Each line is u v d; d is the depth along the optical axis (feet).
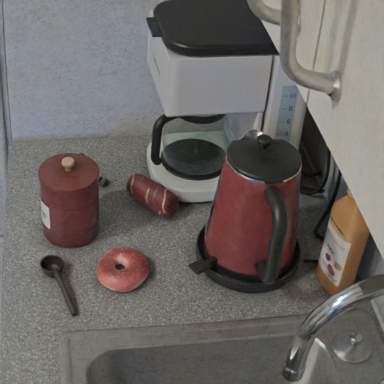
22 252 4.071
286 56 1.454
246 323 3.767
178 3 4.182
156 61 4.159
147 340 3.643
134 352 3.632
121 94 4.863
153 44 4.213
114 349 3.596
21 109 4.812
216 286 3.977
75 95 4.811
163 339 3.656
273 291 3.974
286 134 4.269
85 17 4.454
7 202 4.392
